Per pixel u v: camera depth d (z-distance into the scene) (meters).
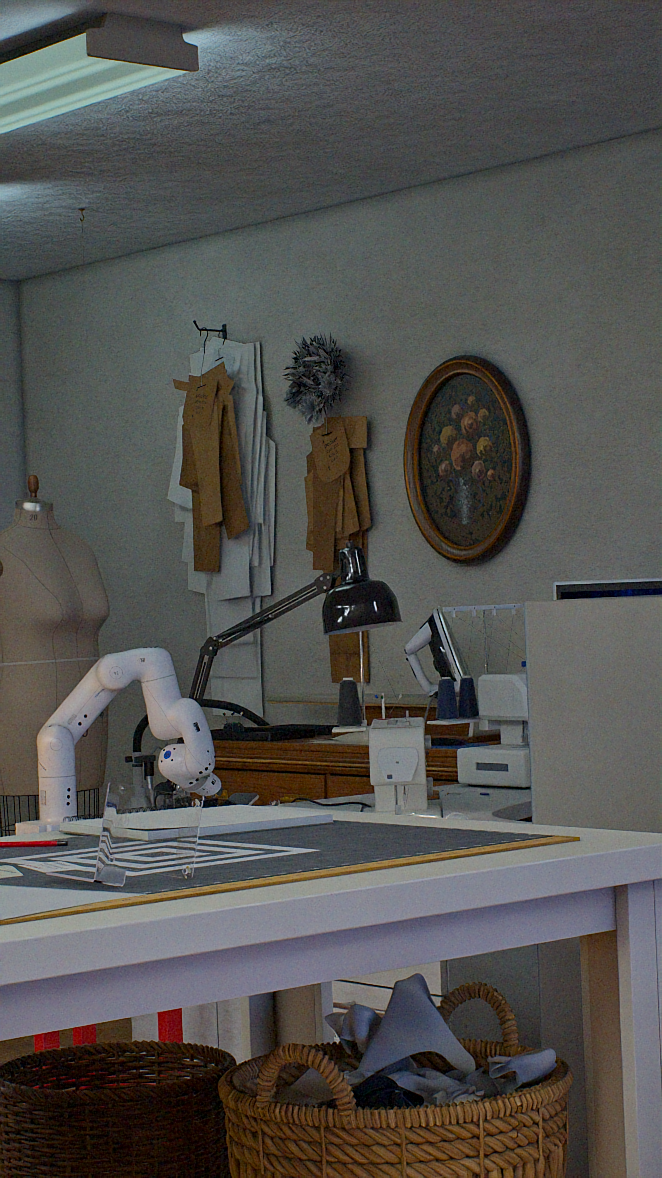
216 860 2.905
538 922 2.877
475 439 7.196
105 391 8.748
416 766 5.140
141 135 6.428
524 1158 2.910
